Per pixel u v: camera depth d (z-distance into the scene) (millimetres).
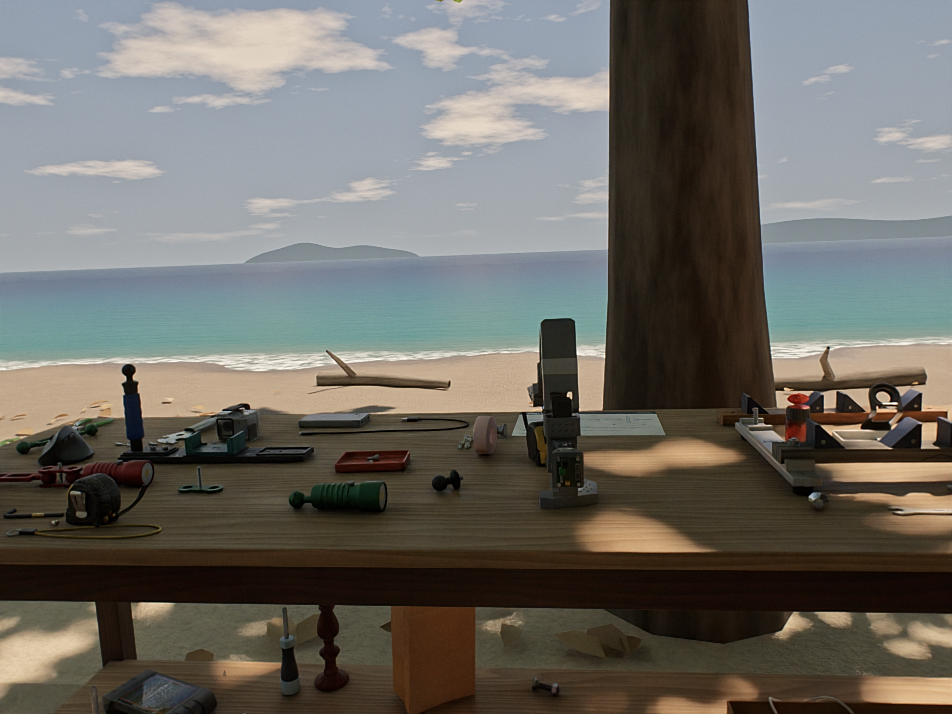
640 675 1609
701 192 2068
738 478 1120
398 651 1537
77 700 1596
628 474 1161
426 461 1278
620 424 1490
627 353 2242
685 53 2037
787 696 1515
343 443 1425
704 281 2095
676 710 1483
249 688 1616
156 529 998
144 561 935
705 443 1325
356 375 8404
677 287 2121
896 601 892
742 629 2182
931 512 944
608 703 1514
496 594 944
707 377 2116
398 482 1165
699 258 2092
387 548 903
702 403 2127
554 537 917
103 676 1686
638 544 886
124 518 1047
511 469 1212
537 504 1039
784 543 872
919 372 6791
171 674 1684
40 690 2025
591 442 1362
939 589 885
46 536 988
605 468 1198
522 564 883
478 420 1291
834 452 1055
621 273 2238
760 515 965
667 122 2074
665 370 2152
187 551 927
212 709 1532
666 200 2101
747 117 2133
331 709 1530
